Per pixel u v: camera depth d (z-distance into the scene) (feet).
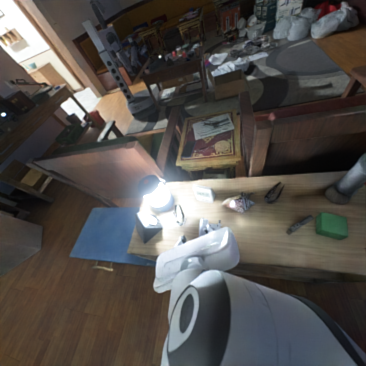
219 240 1.062
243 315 0.426
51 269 4.643
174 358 0.456
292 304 0.535
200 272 0.853
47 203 6.525
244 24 10.661
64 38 9.712
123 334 3.254
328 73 6.152
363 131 1.535
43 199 6.219
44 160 2.626
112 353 3.128
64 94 7.162
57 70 13.761
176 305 0.599
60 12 9.561
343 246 1.399
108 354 3.136
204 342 0.401
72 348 3.366
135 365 2.932
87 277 4.185
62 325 3.683
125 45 13.602
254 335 0.405
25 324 3.939
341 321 2.538
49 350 3.466
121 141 2.418
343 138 1.701
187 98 8.239
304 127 1.568
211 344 0.392
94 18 12.056
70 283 4.224
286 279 2.891
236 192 1.997
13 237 4.687
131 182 3.183
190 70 6.451
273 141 1.759
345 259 1.346
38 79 13.018
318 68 6.519
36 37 11.884
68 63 13.489
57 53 12.795
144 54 6.776
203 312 0.443
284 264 1.444
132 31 16.343
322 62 6.680
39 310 4.042
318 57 6.980
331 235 1.412
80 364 3.171
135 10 15.210
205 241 1.123
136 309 3.444
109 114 10.006
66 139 7.583
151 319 3.265
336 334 0.492
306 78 6.364
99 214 3.616
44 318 3.891
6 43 12.328
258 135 1.675
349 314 2.556
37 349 3.544
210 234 1.159
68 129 8.346
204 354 0.391
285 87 6.416
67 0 10.035
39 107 6.104
